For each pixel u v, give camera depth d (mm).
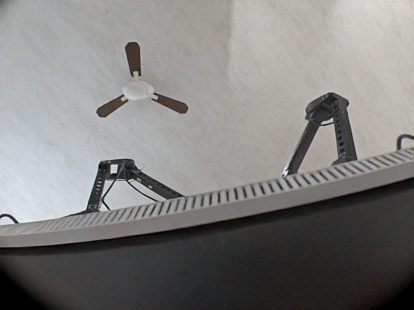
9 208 2850
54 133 2522
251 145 2540
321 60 2271
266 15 2156
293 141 2522
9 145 2573
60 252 326
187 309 398
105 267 367
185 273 367
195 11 2152
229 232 302
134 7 2141
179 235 317
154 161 2606
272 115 2440
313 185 297
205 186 2692
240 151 2561
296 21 2167
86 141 2545
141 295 388
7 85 2362
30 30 2192
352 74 2305
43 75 2333
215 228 315
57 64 2300
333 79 2324
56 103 2421
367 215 294
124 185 2700
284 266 361
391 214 331
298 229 300
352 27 2169
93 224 327
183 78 2338
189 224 316
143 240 322
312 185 298
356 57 2255
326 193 300
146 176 876
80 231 324
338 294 387
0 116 2468
